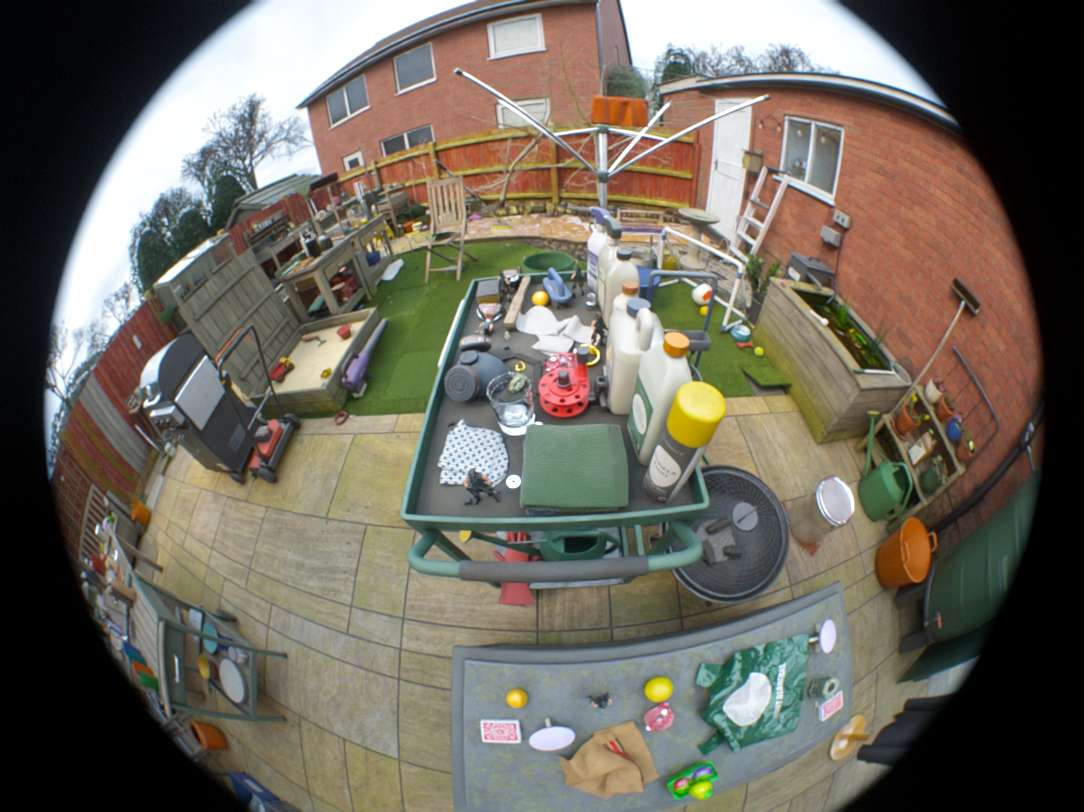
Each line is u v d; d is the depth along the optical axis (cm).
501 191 492.2
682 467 40.0
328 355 217.8
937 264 58.6
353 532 135.3
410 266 357.8
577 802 28.3
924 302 80.5
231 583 103.6
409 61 347.6
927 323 81.6
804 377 158.1
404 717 75.7
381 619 106.7
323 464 164.1
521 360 76.8
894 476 98.4
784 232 220.2
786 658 45.0
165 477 152.3
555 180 443.4
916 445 84.7
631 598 111.2
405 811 35.6
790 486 133.4
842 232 143.5
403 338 245.6
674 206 418.9
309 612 103.7
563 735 40.3
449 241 278.3
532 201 469.2
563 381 60.0
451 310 267.4
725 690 41.3
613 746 39.3
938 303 67.5
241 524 132.3
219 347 148.7
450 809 42.0
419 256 381.7
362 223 279.5
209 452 125.6
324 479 156.8
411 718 75.8
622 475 48.2
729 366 198.1
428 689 86.6
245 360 177.7
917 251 73.3
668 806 23.2
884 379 106.4
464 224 286.8
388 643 99.4
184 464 164.8
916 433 99.7
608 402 63.4
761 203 225.3
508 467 57.3
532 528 48.2
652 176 398.1
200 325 128.7
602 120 100.5
